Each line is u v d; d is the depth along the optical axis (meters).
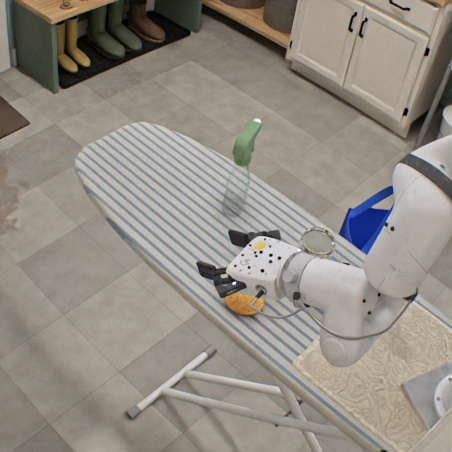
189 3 3.439
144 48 3.355
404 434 1.029
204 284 1.211
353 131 3.063
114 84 3.087
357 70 2.975
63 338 2.046
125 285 2.238
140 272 2.288
